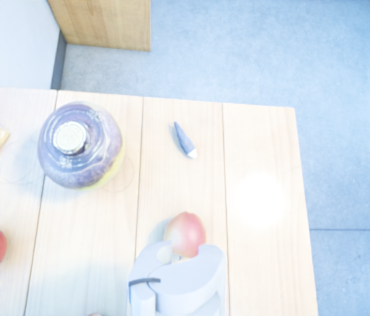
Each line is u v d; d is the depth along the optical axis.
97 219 0.409
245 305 0.405
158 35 1.462
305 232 0.450
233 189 0.452
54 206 0.405
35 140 0.428
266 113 0.502
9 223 0.390
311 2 1.695
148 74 1.388
